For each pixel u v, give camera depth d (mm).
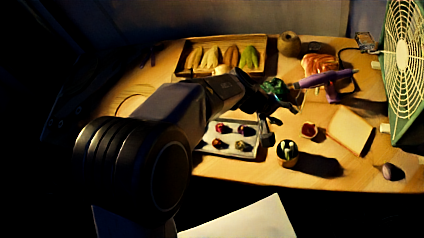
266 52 898
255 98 445
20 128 2302
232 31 1065
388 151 608
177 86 246
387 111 661
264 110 484
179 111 213
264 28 1003
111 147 159
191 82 262
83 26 1194
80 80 1214
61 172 1958
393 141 572
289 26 955
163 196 167
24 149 2347
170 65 1027
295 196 1331
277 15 917
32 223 1809
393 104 625
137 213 151
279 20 939
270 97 497
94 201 176
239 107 458
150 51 1091
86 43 1290
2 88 2336
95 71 1178
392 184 561
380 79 715
